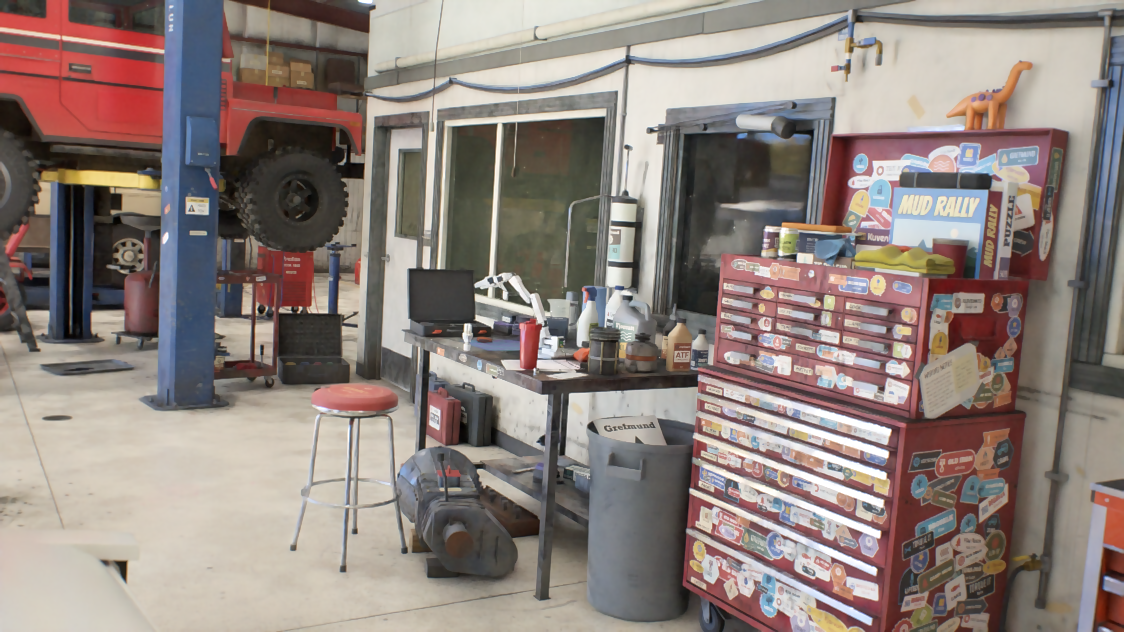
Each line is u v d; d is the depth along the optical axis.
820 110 4.069
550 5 5.875
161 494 5.040
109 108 7.210
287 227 8.085
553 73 5.860
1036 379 3.287
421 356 5.001
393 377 8.180
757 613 3.468
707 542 3.649
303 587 3.994
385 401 4.249
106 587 1.219
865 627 3.063
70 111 7.061
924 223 3.305
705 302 5.427
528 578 4.240
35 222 11.128
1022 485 3.330
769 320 3.485
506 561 4.196
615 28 5.312
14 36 6.791
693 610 4.014
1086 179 3.142
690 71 4.794
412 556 4.408
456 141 7.168
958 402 3.056
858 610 3.064
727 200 5.416
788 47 4.202
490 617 3.824
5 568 1.218
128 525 4.568
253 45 17.323
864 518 3.065
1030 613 3.307
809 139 5.660
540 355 4.363
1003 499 3.213
